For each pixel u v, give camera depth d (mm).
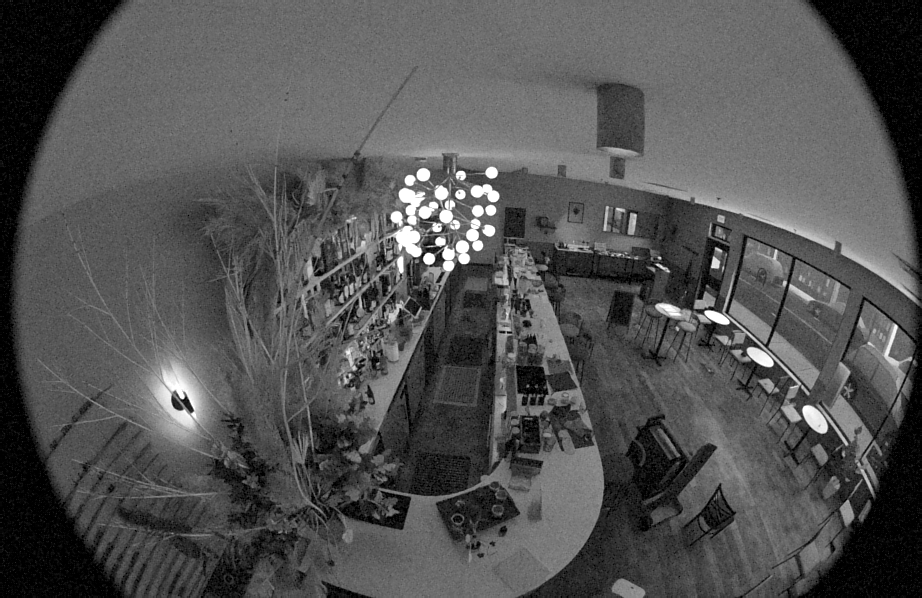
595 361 4953
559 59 307
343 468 1071
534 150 1641
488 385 4401
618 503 2356
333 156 1864
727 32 97
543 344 3507
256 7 112
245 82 275
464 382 4452
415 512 1530
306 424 1125
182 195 912
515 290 4606
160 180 739
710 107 295
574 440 2111
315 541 876
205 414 1112
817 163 208
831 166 168
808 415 1780
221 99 299
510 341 3488
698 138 507
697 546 1511
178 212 910
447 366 4817
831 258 1947
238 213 1010
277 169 1672
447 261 2579
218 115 370
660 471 2077
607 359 4997
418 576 1099
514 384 2831
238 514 631
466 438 3417
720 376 4158
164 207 808
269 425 943
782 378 2633
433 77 428
